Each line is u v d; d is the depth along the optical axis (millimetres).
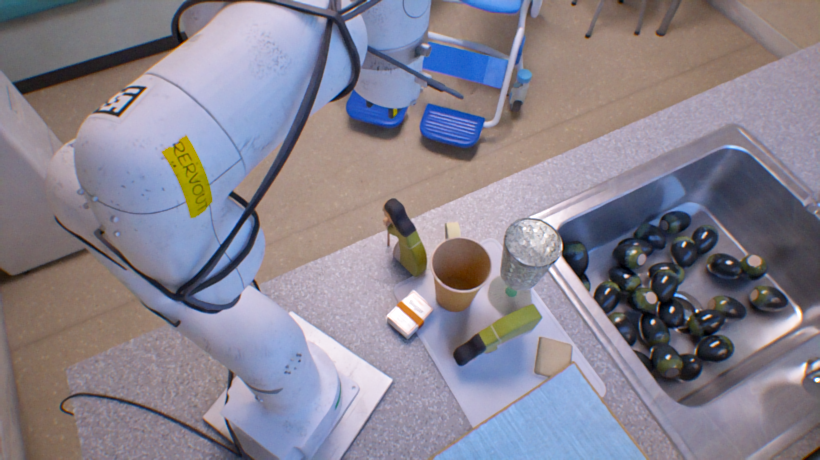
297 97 317
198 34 302
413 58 432
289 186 2062
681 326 1010
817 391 725
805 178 984
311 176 2089
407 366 788
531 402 761
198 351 793
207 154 279
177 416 745
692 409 762
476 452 726
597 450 731
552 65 2441
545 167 985
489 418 749
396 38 404
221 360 522
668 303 985
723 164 1056
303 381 597
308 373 604
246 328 508
